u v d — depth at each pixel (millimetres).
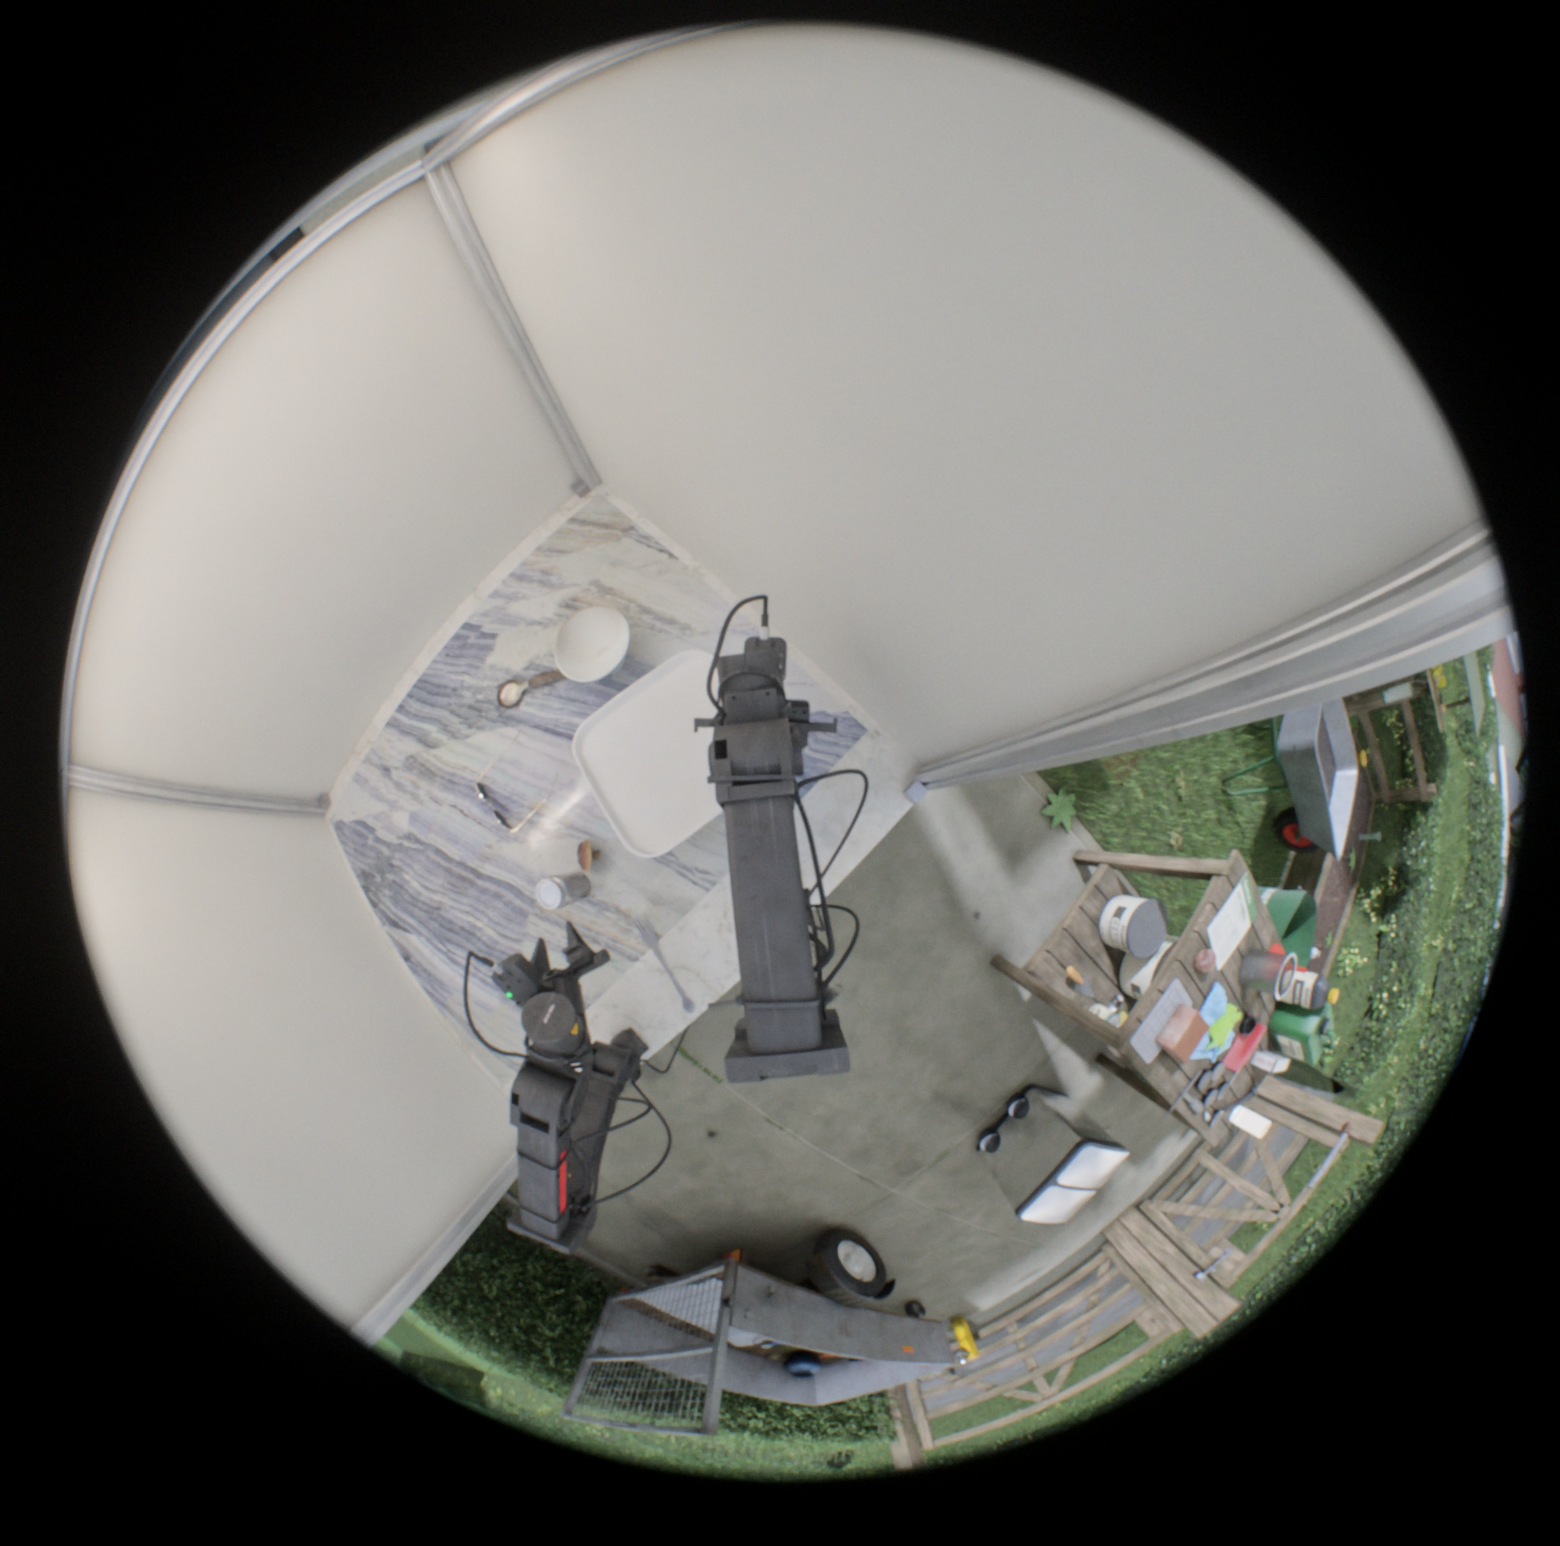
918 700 535
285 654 420
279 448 202
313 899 515
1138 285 59
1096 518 172
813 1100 1277
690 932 673
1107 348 95
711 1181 1200
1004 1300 962
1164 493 128
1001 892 1400
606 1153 1207
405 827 683
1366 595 57
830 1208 1179
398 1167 269
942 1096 1277
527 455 622
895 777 715
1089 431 136
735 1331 650
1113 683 248
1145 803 1449
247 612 300
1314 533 72
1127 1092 1246
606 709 623
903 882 1405
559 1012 358
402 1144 315
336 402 239
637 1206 1156
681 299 215
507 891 673
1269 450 69
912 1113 1266
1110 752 259
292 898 459
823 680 738
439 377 356
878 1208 1177
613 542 776
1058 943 1157
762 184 95
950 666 413
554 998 371
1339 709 928
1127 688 240
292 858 513
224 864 314
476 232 171
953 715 489
